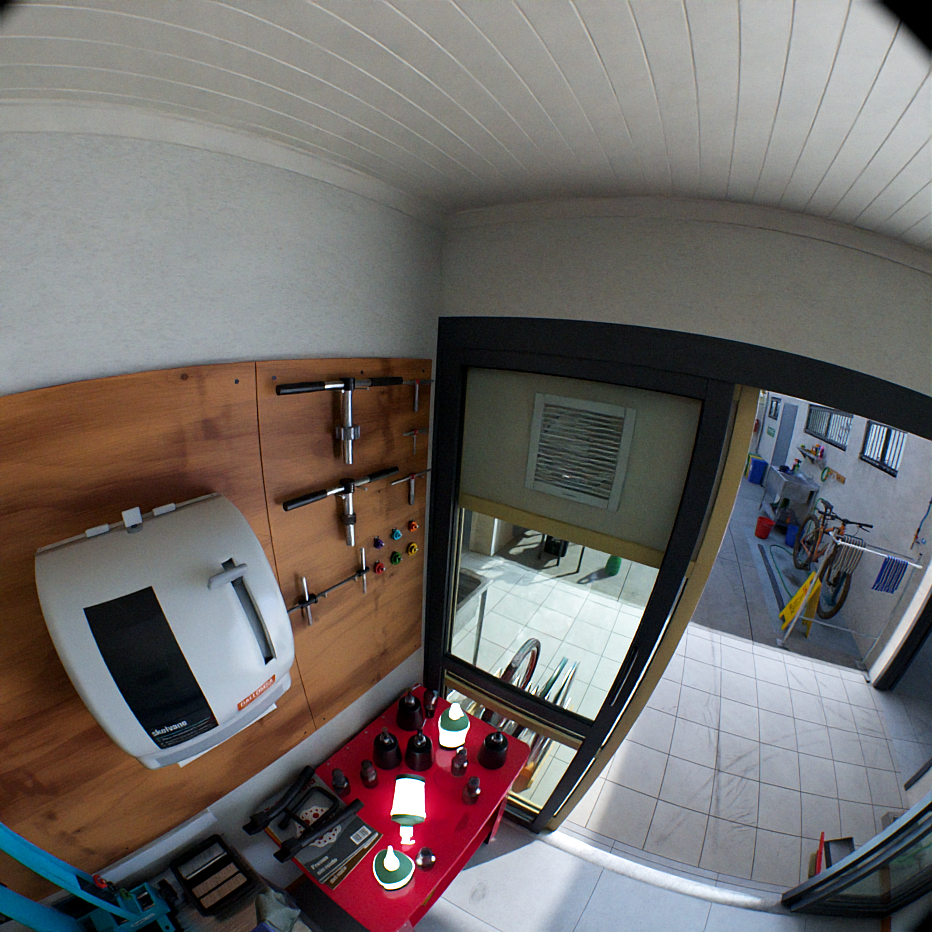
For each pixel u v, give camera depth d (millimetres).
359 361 714
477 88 300
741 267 483
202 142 328
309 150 446
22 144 133
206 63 191
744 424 604
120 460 389
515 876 1041
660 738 1703
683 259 545
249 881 489
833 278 374
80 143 198
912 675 1392
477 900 937
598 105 296
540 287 734
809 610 2356
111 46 102
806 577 3235
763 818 1010
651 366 646
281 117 338
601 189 538
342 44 212
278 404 590
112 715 245
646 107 272
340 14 166
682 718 1816
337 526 776
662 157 375
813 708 1578
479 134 413
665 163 389
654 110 273
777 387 504
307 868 566
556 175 518
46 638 307
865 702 1417
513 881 1018
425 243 790
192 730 319
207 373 470
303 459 663
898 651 1360
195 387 460
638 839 1131
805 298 424
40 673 293
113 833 350
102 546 336
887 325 326
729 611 2827
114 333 349
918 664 1458
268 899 436
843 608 2475
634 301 629
